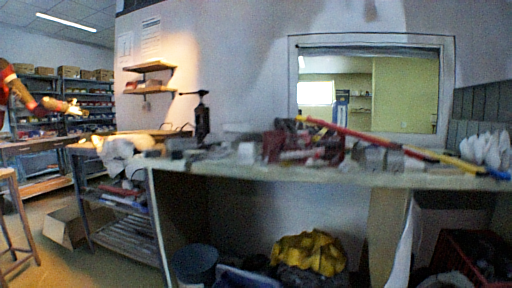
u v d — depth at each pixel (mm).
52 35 3276
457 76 954
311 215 1321
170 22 1377
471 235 889
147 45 1458
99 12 2898
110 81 4533
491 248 741
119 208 1159
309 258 1003
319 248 1063
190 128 1461
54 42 3345
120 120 1651
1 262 1048
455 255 884
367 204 1212
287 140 830
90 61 4236
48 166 3300
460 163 615
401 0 971
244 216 1456
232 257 1496
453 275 739
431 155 786
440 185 550
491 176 511
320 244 1085
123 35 1513
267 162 763
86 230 1330
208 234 1529
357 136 703
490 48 866
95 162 3345
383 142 684
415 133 1097
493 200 978
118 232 1410
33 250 1094
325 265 970
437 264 1046
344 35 1102
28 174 2883
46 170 3195
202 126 1100
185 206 1247
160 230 1025
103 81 4317
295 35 1189
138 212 1121
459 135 883
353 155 800
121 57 1549
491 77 892
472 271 715
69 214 1637
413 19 973
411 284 1109
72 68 3573
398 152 604
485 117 693
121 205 1195
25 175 2816
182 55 1390
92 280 1116
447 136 990
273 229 1411
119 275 1206
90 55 4212
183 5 1329
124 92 1369
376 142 688
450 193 1058
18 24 2580
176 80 1434
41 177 3122
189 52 1372
